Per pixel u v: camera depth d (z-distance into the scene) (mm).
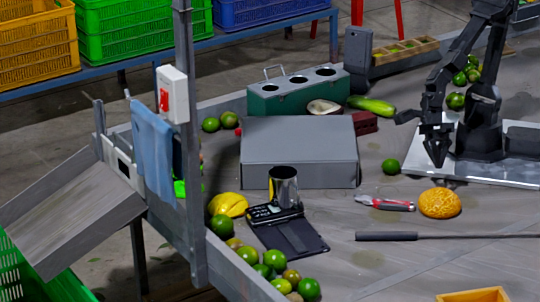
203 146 2972
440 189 2632
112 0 4388
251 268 2317
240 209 2630
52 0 4514
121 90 4985
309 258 2471
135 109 2494
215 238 2426
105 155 2880
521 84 3309
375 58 3256
